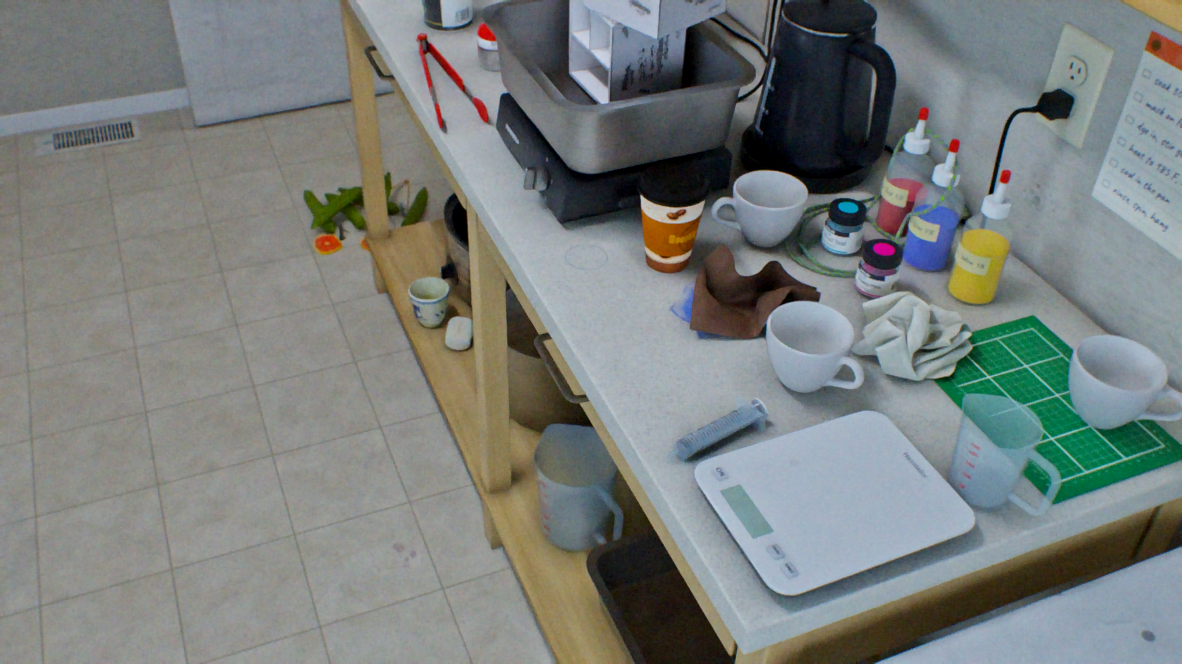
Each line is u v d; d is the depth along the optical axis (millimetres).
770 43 1692
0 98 3238
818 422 1148
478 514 2219
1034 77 1316
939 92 1481
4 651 1950
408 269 2572
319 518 2201
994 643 1006
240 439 2362
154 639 1977
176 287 2758
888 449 1093
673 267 1334
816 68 1400
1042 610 1035
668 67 1458
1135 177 1210
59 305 2692
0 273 2783
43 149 3234
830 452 1087
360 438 2373
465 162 1524
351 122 3411
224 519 2192
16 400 2435
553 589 1886
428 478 2290
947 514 1030
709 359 1220
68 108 3325
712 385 1188
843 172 1487
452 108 1640
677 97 1304
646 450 1111
